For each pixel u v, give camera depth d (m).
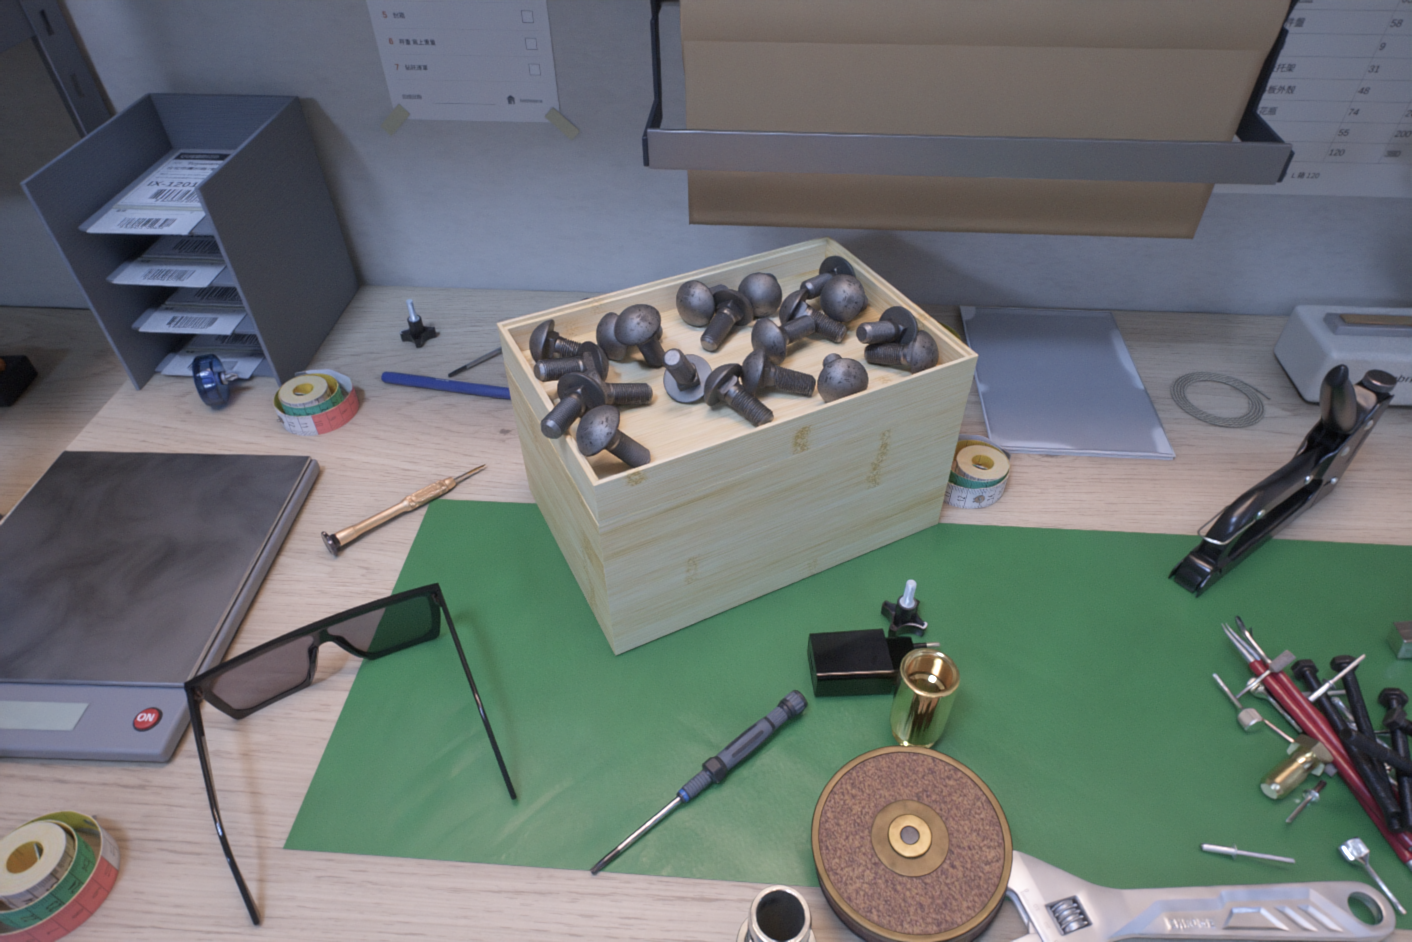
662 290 0.621
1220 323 0.842
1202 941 0.447
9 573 0.602
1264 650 0.573
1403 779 0.483
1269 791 0.496
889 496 0.603
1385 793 0.472
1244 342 0.819
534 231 0.860
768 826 0.491
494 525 0.657
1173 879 0.469
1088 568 0.623
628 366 0.585
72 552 0.615
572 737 0.531
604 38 0.734
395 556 0.637
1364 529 0.649
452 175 0.826
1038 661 0.568
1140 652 0.572
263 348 0.736
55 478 0.669
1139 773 0.512
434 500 0.677
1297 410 0.748
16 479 0.756
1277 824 0.490
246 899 0.452
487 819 0.495
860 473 0.572
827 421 0.525
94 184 0.715
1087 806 0.498
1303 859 0.476
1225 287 0.847
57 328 0.920
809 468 0.544
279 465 0.678
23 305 0.966
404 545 0.645
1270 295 0.849
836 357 0.566
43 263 0.926
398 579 0.620
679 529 0.523
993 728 0.533
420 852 0.482
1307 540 0.641
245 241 0.700
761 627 0.588
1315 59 0.704
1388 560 0.627
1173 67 0.554
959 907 0.430
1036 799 0.501
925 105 0.581
